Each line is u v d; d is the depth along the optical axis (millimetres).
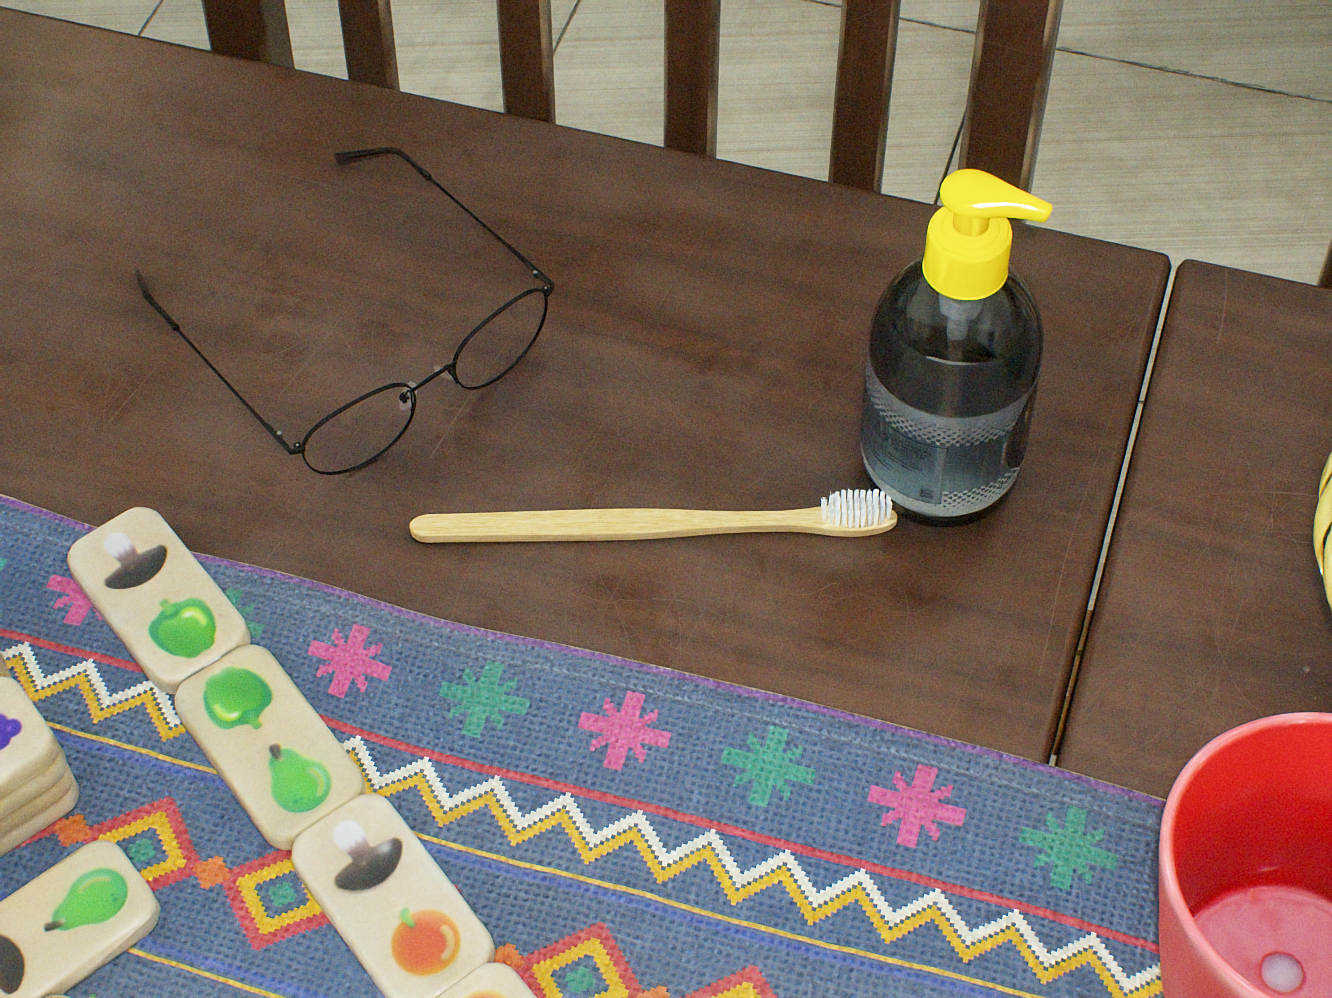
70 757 785
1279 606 810
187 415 878
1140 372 878
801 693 794
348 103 979
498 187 946
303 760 771
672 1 993
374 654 806
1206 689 790
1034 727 783
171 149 966
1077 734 781
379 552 836
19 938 733
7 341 903
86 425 876
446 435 868
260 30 1071
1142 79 2028
